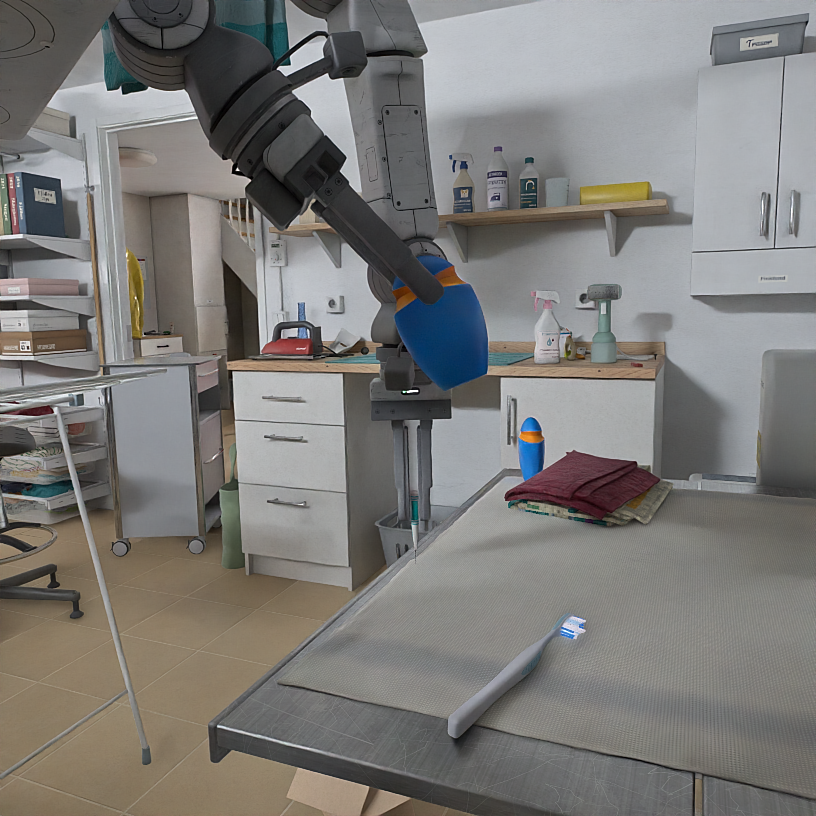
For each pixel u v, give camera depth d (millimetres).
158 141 4828
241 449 2831
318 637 588
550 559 752
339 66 480
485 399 3002
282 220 475
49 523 3624
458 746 439
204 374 3151
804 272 2249
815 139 2191
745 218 2295
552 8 2685
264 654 2259
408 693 496
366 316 3164
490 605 639
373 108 637
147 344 6693
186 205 6994
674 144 2588
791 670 518
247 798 1596
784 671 516
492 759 425
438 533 850
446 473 3118
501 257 2892
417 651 555
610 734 444
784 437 1018
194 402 3088
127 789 1634
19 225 3392
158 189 6747
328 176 486
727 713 463
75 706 1983
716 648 550
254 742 456
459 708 452
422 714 474
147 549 3273
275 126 451
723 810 379
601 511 853
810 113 2187
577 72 2682
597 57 2648
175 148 5048
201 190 6851
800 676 508
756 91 2234
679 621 598
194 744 1799
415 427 3146
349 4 614
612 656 540
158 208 7130
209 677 2124
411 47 640
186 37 435
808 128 2194
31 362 4015
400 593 671
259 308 3362
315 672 528
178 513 3161
